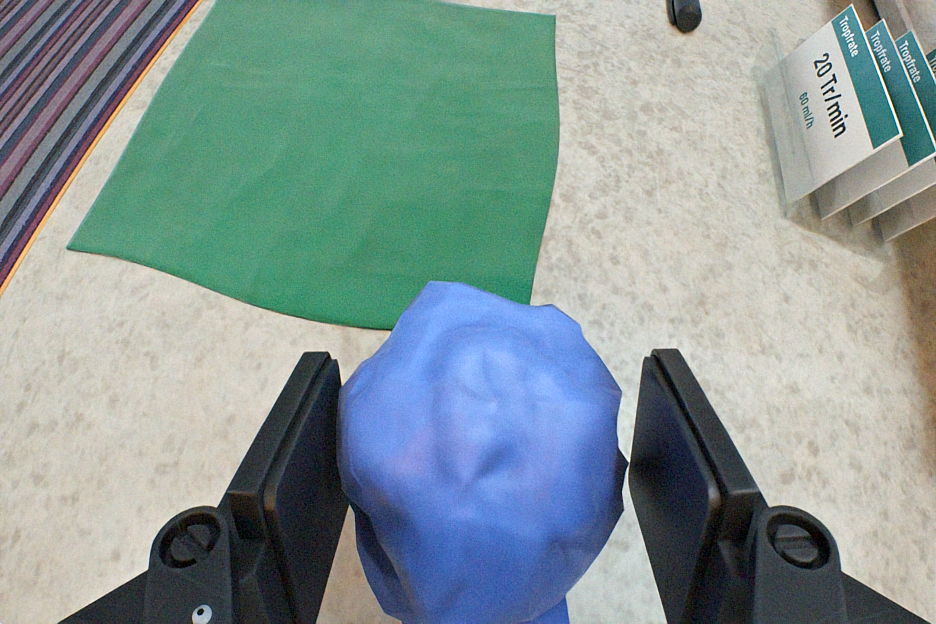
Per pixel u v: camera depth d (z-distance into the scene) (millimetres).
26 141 1249
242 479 72
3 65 1402
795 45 313
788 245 236
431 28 289
